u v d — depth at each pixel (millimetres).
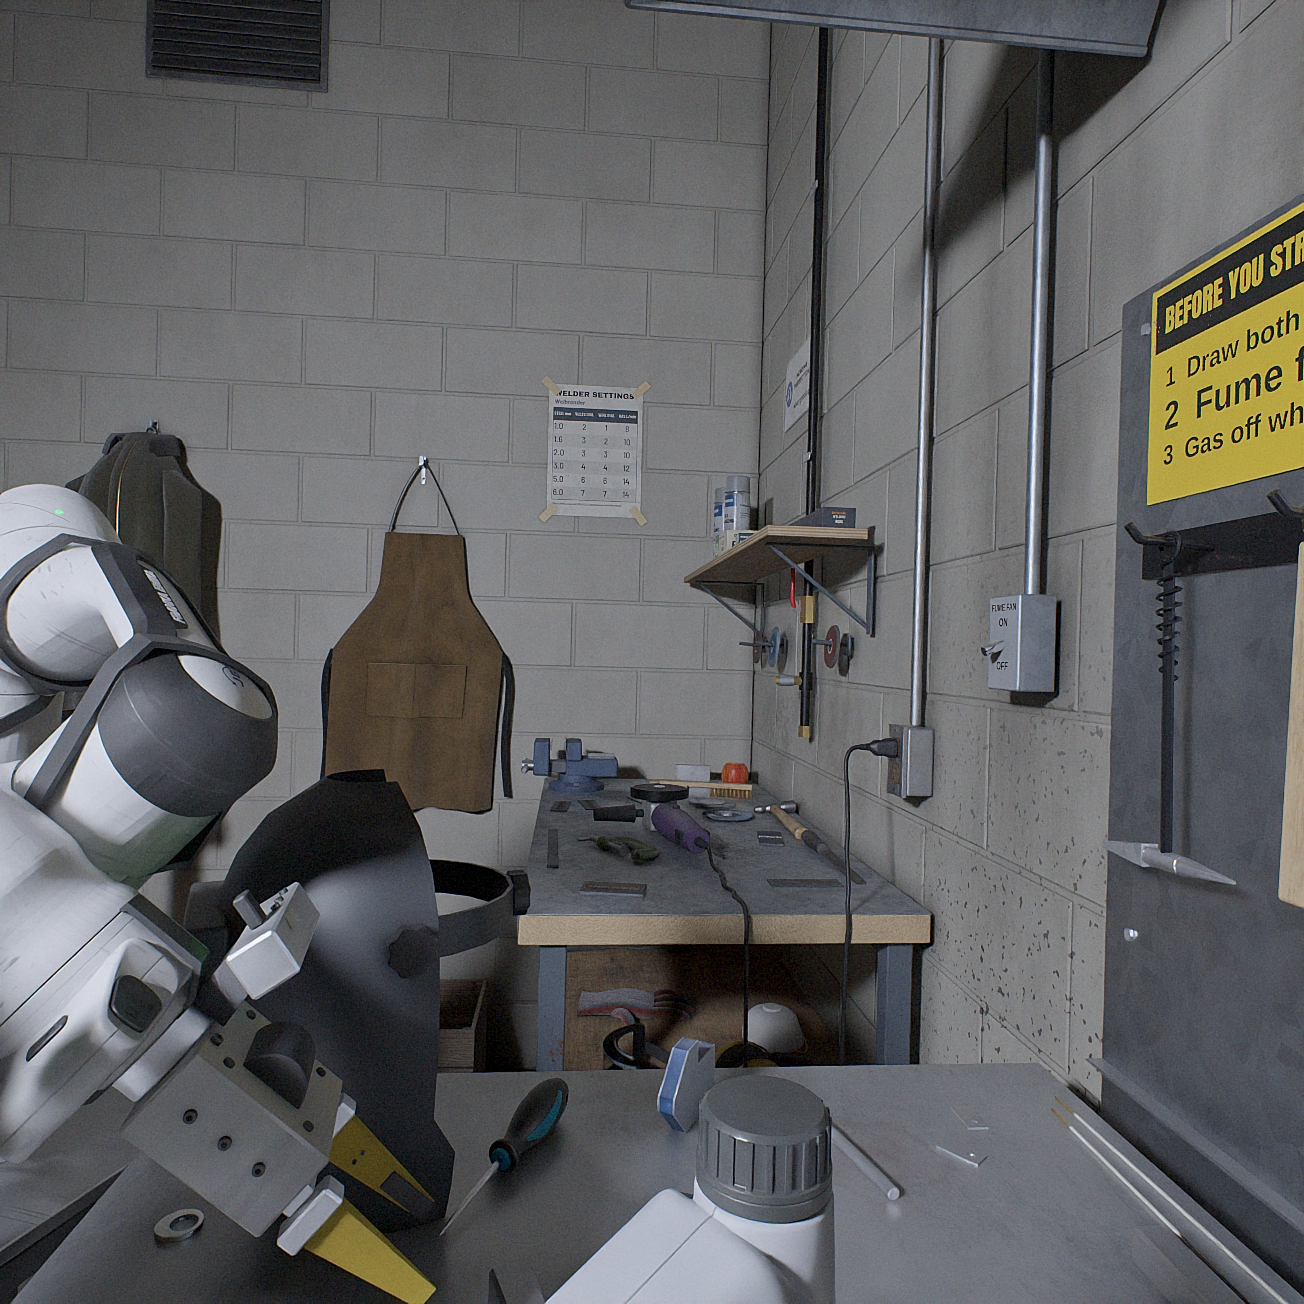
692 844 1594
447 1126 724
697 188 2626
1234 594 716
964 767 1225
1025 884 1055
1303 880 571
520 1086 792
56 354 2458
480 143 2565
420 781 2533
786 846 1715
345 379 2532
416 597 2521
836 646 1668
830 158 1971
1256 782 688
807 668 1937
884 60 1632
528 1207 622
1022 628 975
